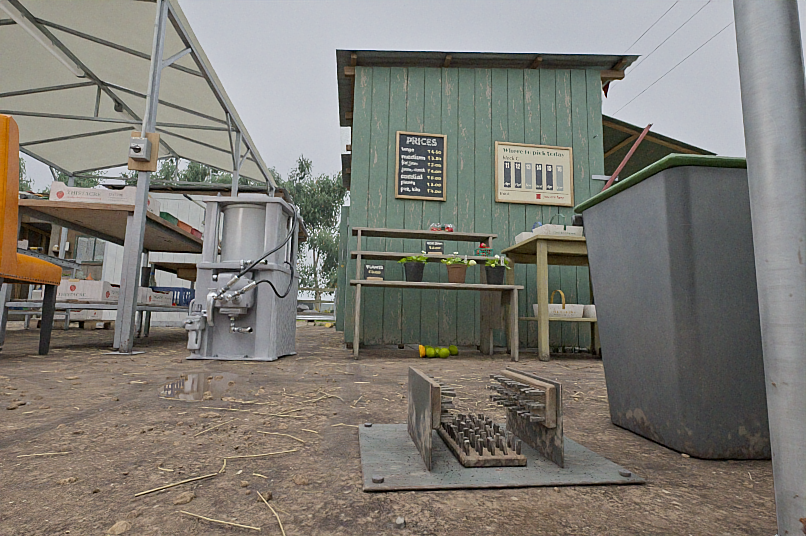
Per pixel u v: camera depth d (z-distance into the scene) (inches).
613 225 34.45
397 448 26.83
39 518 17.12
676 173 27.78
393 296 119.46
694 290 27.16
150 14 108.33
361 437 29.13
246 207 85.27
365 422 34.46
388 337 117.84
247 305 79.26
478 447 24.08
